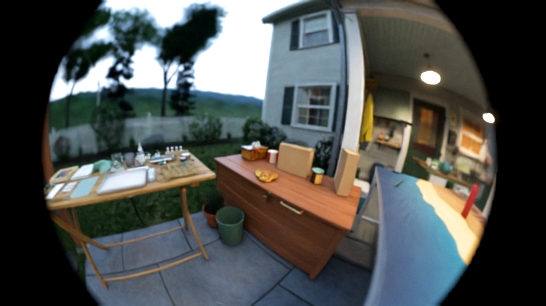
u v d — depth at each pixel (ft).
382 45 3.372
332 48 7.980
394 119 5.789
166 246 2.217
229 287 1.707
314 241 1.911
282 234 2.417
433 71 1.813
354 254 2.526
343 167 2.293
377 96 6.209
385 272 0.388
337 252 2.701
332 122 9.370
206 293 1.437
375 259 2.155
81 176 0.613
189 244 2.560
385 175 2.231
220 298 1.411
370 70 6.320
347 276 1.903
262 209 2.733
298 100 11.420
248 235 3.303
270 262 2.486
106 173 1.085
